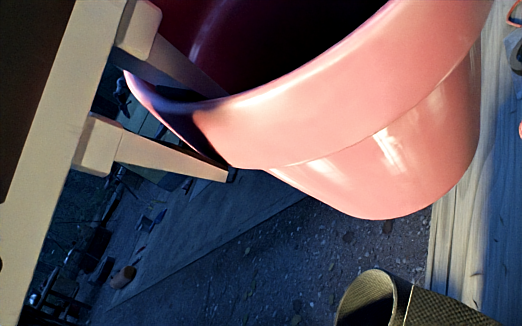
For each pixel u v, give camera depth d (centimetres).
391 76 14.5
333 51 13.7
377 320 36.3
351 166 18.8
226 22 24.9
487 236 45.2
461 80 18.1
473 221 47.6
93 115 12.8
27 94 9.1
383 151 18.3
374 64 14.0
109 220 1175.6
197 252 413.6
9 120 8.8
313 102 14.6
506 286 40.8
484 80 56.4
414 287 30.5
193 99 16.5
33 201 11.0
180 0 23.7
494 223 45.2
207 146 17.7
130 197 1029.9
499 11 60.1
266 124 15.3
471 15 15.1
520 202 43.7
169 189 645.4
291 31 26.8
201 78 16.2
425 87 15.3
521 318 38.2
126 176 961.7
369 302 35.9
